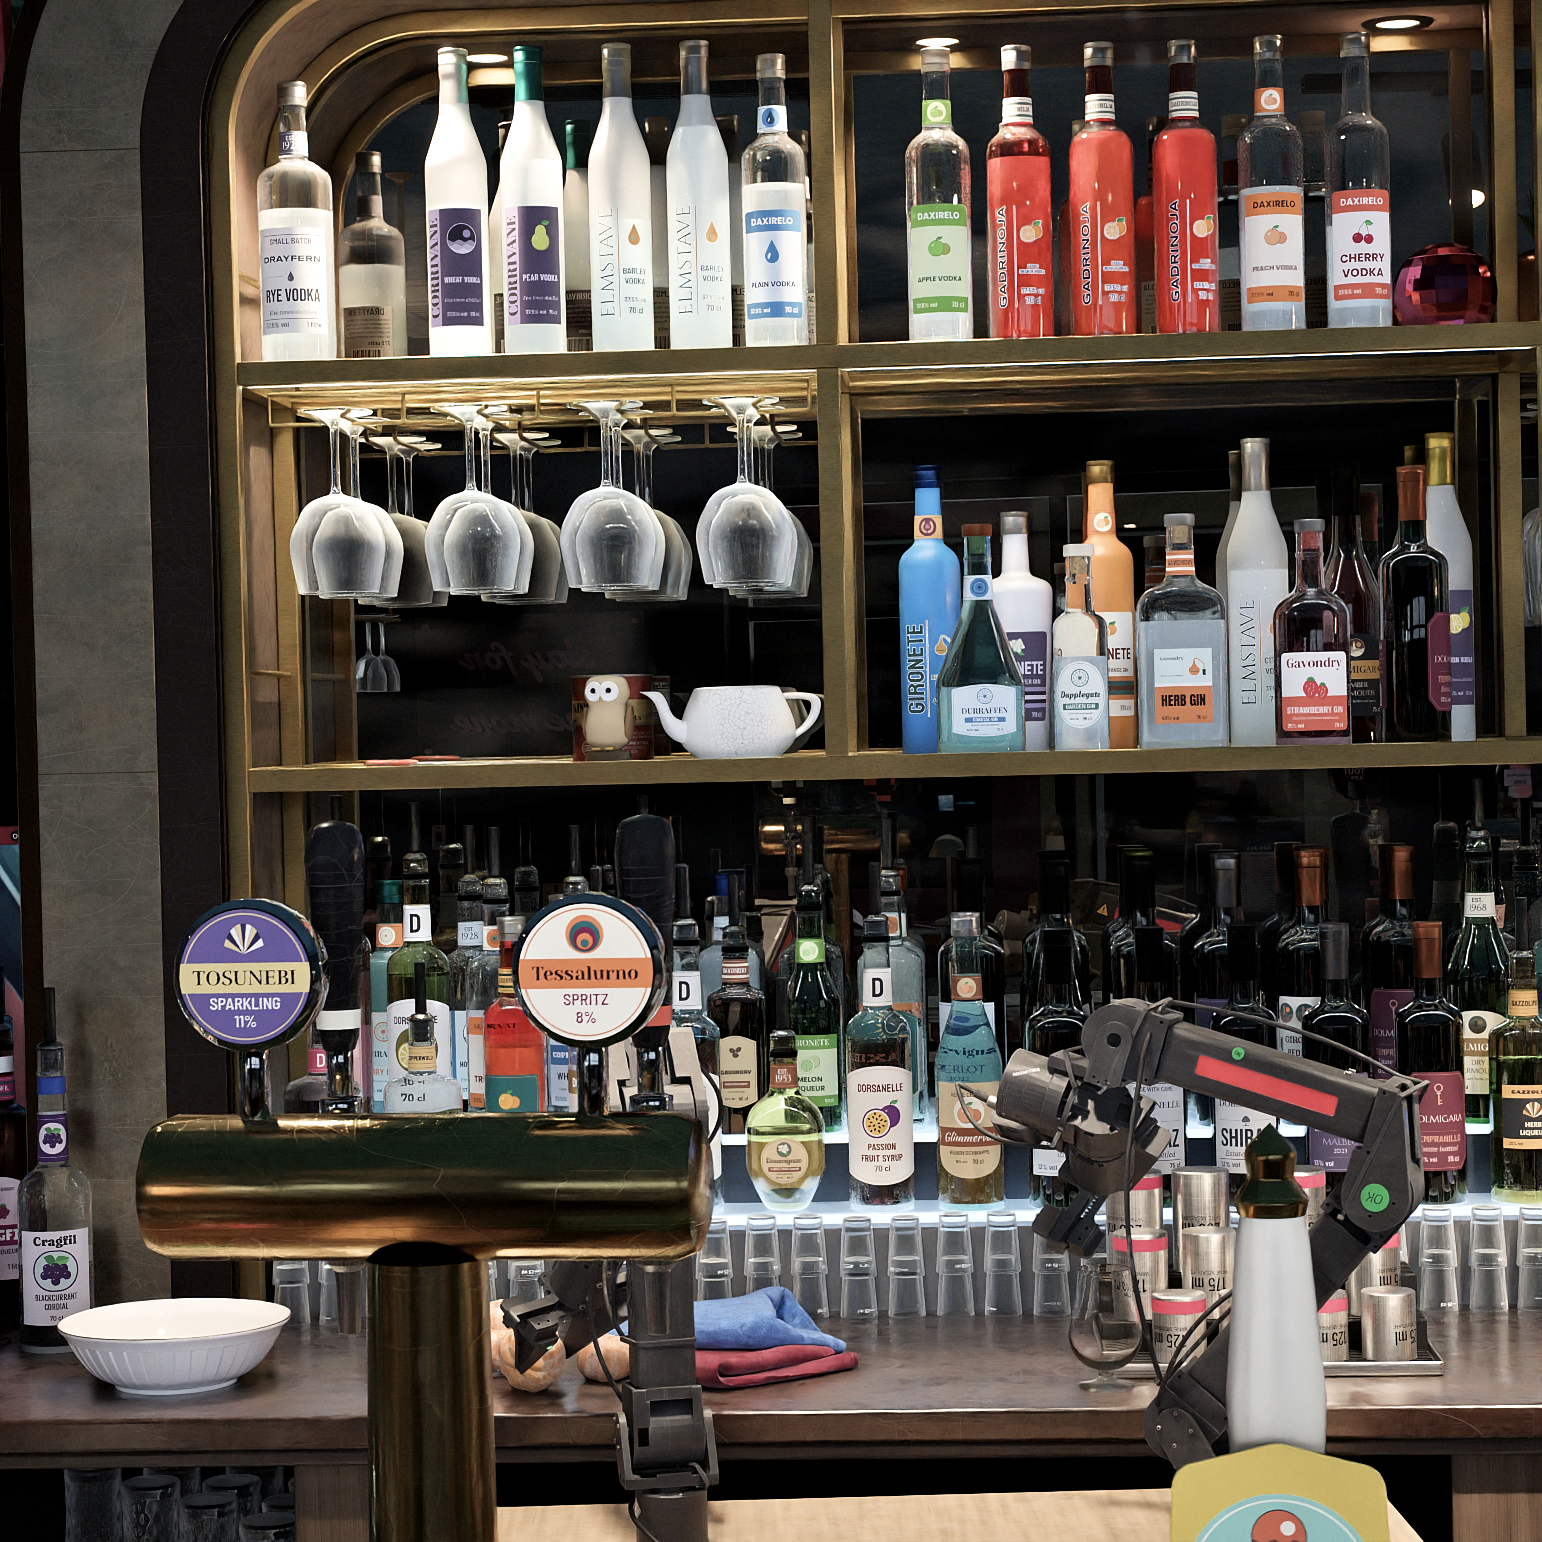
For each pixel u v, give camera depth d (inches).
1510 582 150.52
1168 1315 128.49
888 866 148.51
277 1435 124.72
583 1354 129.57
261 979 64.62
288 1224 63.77
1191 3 150.93
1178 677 142.71
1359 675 147.33
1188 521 143.16
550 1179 62.94
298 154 145.26
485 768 142.17
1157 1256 131.52
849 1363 130.76
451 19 152.99
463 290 144.15
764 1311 131.32
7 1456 125.84
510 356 141.76
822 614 141.18
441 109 144.96
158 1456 125.45
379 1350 63.94
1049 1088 112.82
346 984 70.70
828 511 141.06
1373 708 147.56
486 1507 64.25
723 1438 123.67
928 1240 143.49
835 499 141.03
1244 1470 60.48
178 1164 64.09
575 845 149.39
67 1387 131.36
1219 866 147.27
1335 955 143.43
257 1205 63.75
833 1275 143.77
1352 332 139.54
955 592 149.16
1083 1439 122.88
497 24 152.86
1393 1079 110.96
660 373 141.75
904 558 149.31
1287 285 141.63
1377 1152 108.73
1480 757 139.54
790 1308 138.23
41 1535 156.77
